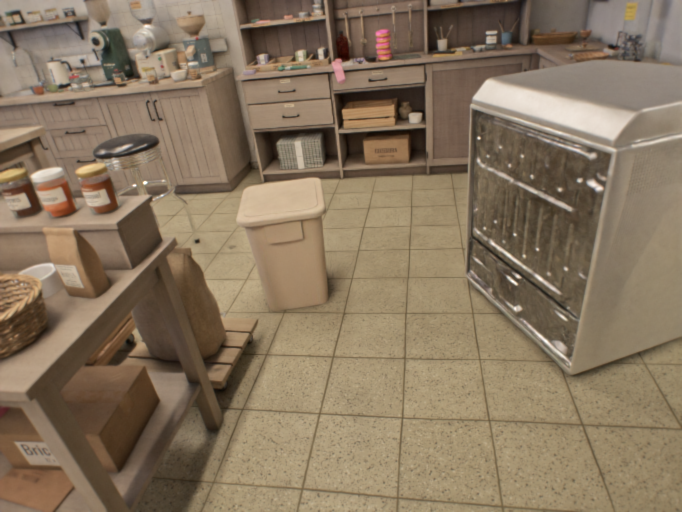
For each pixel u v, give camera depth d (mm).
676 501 1251
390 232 2834
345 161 3823
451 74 3192
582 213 1404
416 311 2118
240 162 3915
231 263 2710
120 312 1146
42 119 3625
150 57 3531
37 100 3514
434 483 1378
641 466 1350
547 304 1695
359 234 2856
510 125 1654
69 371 978
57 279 1120
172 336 1428
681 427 1447
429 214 2995
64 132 3655
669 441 1410
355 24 3454
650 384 1608
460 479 1380
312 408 1683
